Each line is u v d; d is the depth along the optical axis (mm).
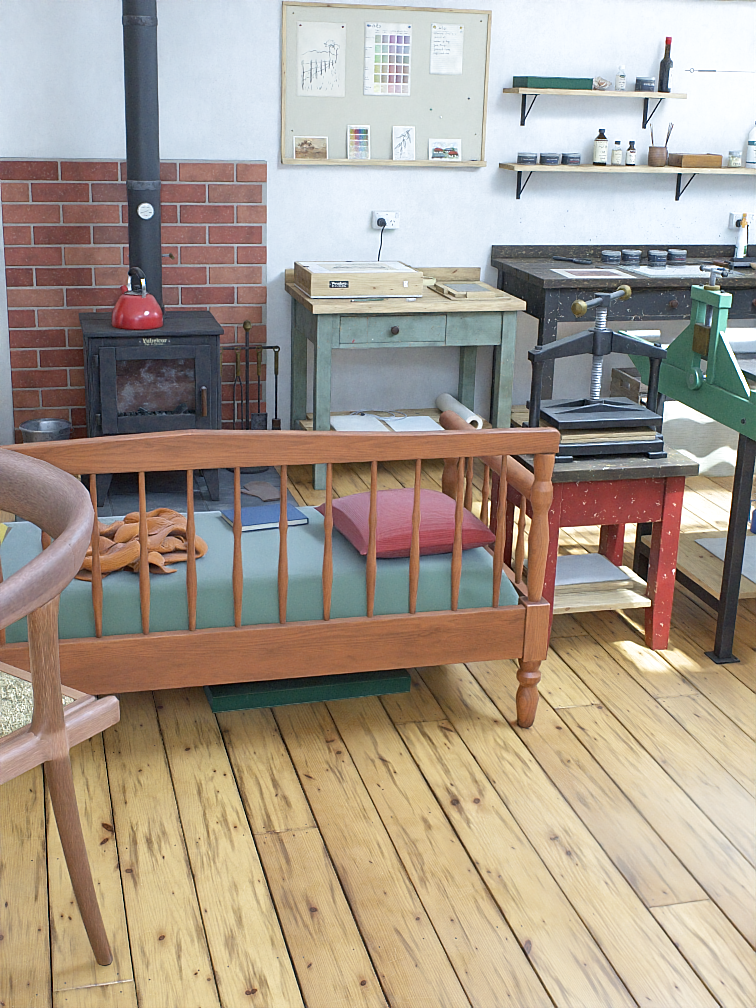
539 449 3247
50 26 5179
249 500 5262
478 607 3382
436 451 3178
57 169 5292
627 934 2647
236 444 3043
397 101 5602
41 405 5572
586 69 5785
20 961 2511
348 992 2454
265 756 3300
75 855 2372
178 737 3381
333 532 3637
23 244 5349
